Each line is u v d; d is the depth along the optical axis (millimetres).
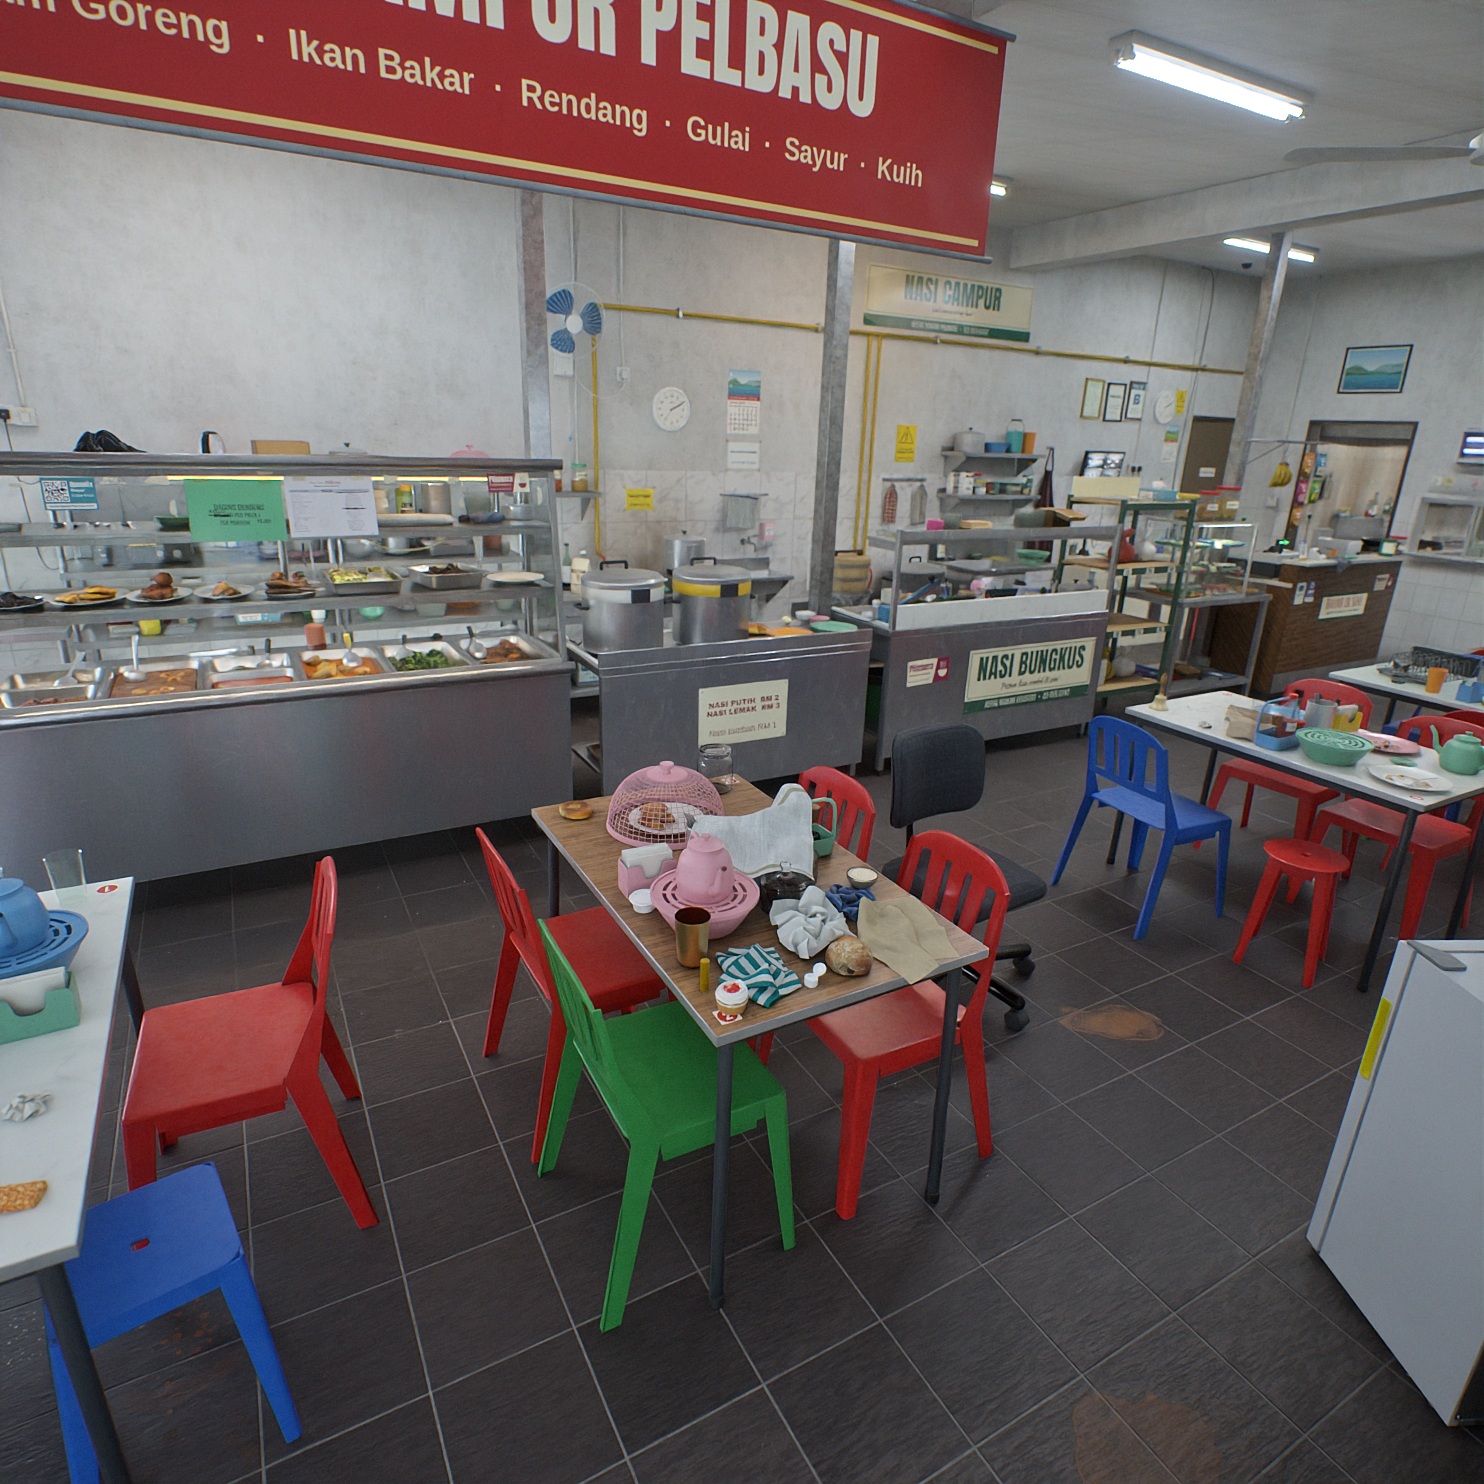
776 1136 2045
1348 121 4433
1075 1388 1856
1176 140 4825
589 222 5514
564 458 5872
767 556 6844
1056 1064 2824
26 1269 1219
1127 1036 2970
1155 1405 1828
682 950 1913
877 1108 2612
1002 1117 2595
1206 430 8898
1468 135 4486
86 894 2130
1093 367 7890
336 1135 2079
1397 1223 1926
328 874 2160
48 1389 1775
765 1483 1668
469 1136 2452
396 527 3546
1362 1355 1943
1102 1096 2693
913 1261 2131
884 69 2657
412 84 2104
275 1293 1991
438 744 3765
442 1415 1760
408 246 5083
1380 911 3173
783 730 4664
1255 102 4243
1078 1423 1790
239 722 3366
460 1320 1949
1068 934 3571
